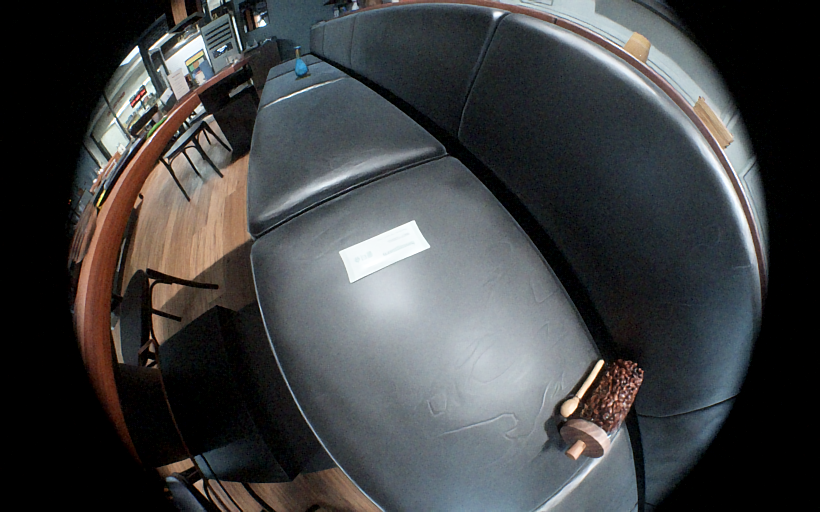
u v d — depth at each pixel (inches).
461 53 10.65
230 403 7.48
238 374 9.24
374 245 12.33
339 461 6.76
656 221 5.22
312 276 11.54
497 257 13.02
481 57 9.82
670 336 4.45
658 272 5.54
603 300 9.67
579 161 8.35
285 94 25.91
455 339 10.49
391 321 10.71
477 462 6.98
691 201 2.82
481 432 7.99
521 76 8.45
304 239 12.64
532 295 12.04
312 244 12.50
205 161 43.73
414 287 11.70
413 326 10.67
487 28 7.65
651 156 4.34
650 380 5.33
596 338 13.67
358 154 16.71
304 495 11.60
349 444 7.34
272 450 6.73
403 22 12.46
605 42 4.38
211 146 48.37
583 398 8.51
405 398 8.90
